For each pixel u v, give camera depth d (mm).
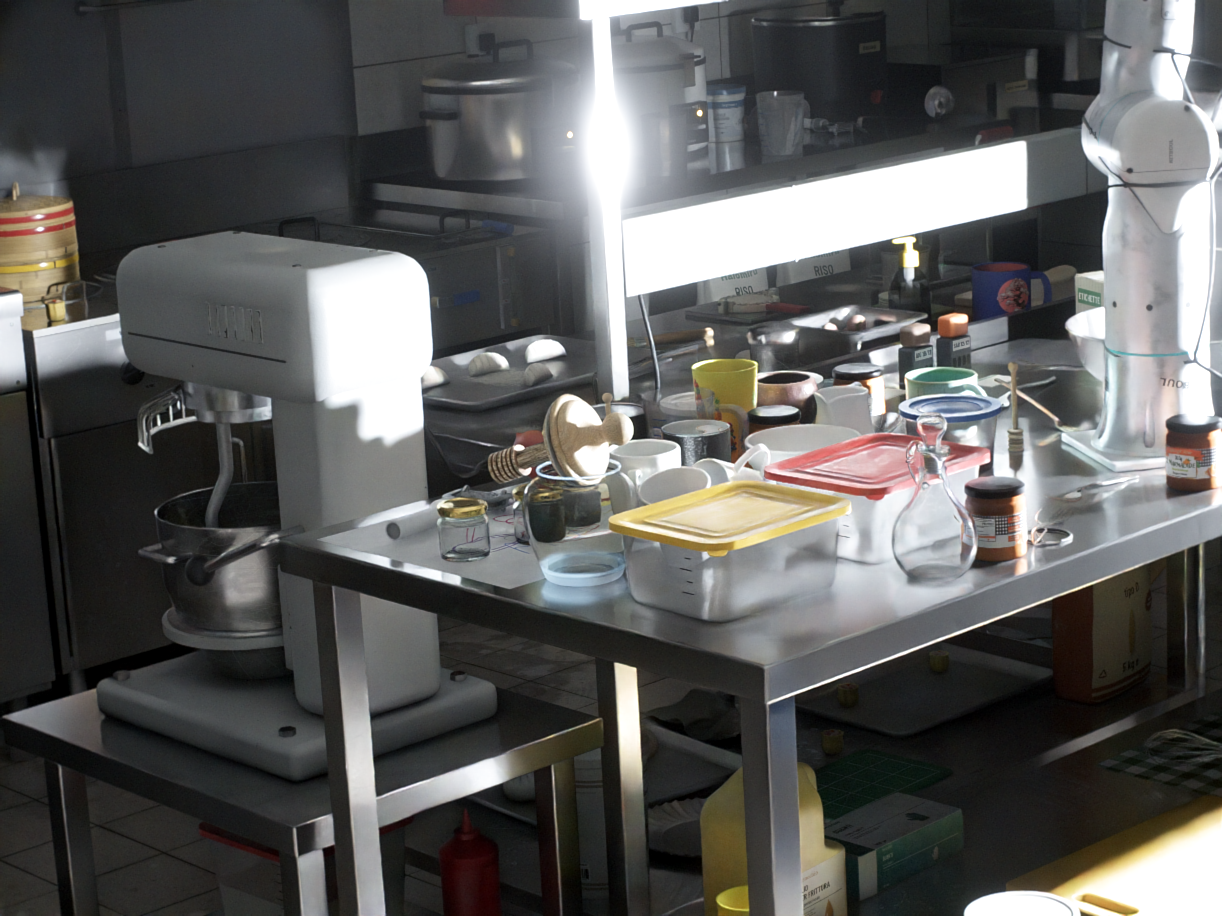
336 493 3504
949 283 4787
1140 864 3877
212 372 3581
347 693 3309
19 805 5029
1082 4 7257
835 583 2985
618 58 6407
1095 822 4079
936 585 2958
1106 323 3432
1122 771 4273
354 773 3332
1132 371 3403
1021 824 4087
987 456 3119
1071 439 3511
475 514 3130
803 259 7063
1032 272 4370
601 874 3939
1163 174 3324
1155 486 3303
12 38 5790
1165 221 3344
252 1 6187
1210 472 3263
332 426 3485
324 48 6338
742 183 6294
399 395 3549
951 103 6917
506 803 4338
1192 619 4676
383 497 3553
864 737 4547
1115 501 3247
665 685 5498
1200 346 3403
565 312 6056
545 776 3728
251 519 3900
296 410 3504
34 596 5175
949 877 3909
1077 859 3907
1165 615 5764
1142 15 3370
